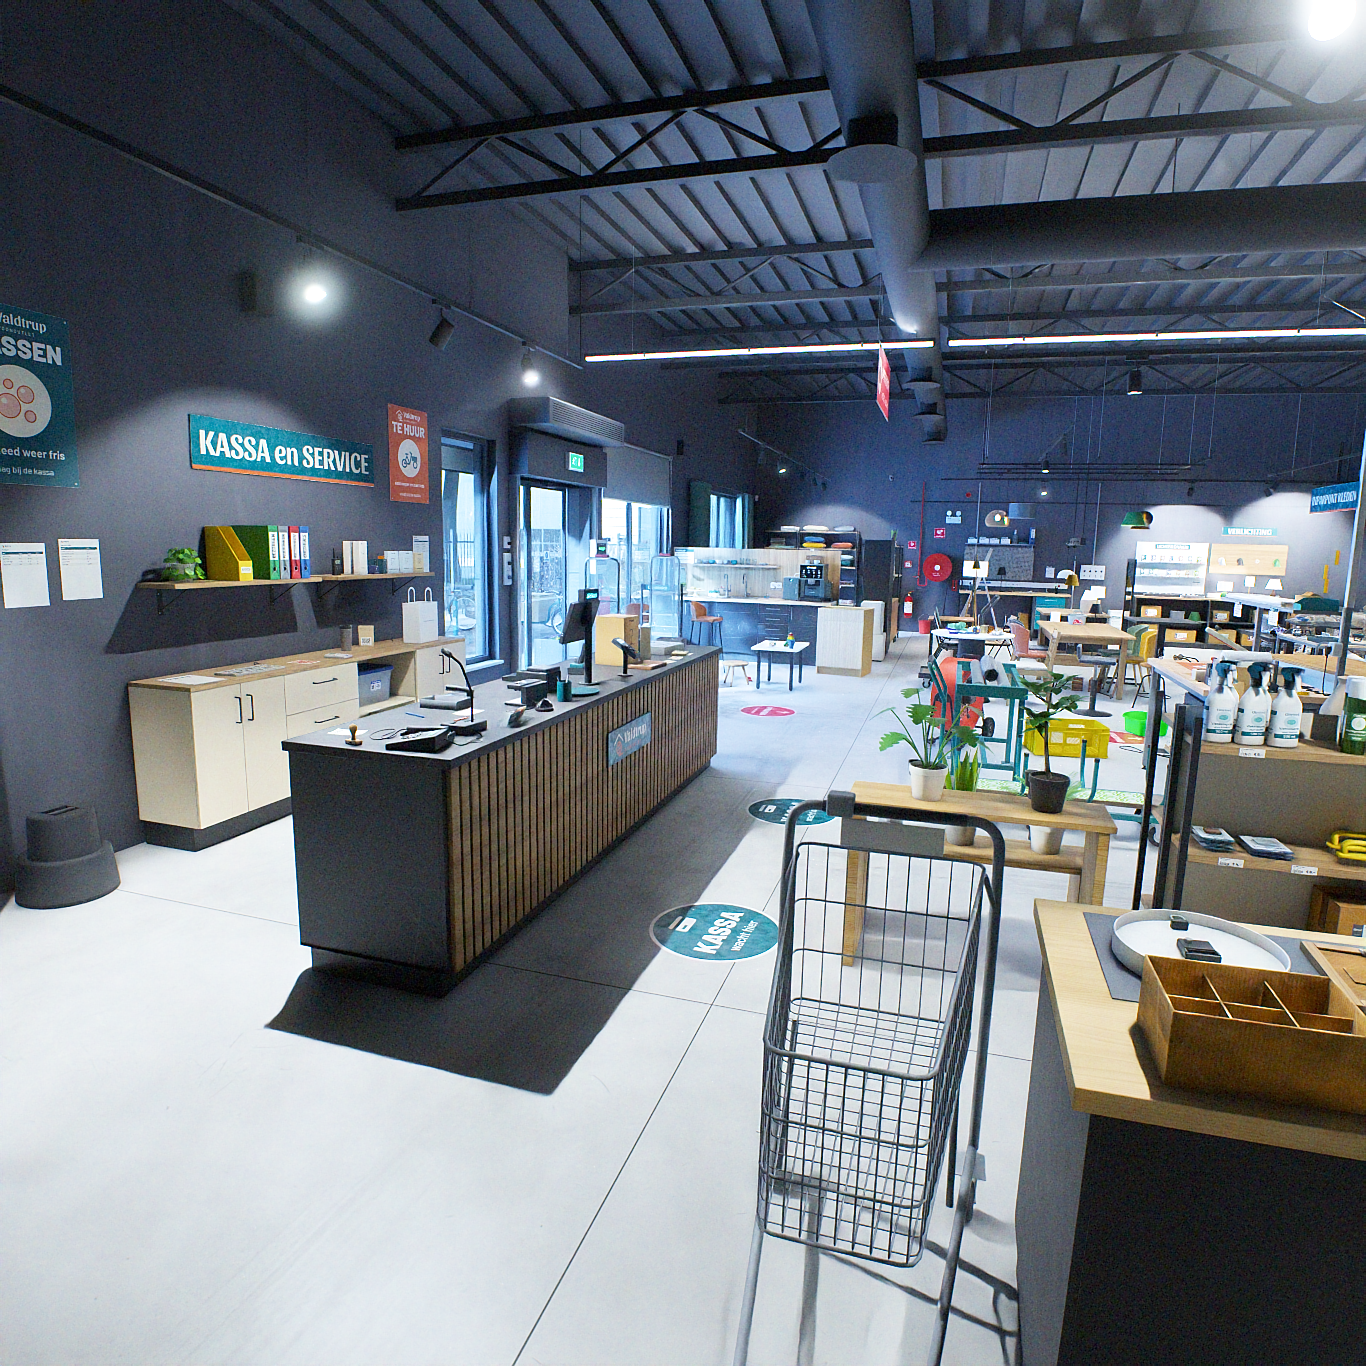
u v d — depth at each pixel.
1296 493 14.929
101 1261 1.909
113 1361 1.668
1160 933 1.686
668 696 5.258
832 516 17.431
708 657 5.994
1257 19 4.482
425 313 6.687
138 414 4.390
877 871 4.442
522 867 3.564
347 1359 1.702
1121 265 8.585
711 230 7.974
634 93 5.648
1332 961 1.587
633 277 9.460
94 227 4.073
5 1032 2.791
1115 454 15.717
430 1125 2.426
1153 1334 1.250
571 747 3.939
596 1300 1.864
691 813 5.341
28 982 3.114
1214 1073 1.213
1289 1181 1.162
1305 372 13.413
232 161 4.819
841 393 16.778
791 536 17.739
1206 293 9.538
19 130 3.693
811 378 15.166
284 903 3.882
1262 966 1.551
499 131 5.923
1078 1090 1.230
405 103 5.811
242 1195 2.133
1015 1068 2.754
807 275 9.446
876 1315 1.838
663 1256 1.990
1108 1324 1.268
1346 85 5.193
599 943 3.578
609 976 3.305
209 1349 1.708
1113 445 15.705
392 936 3.136
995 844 2.084
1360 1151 1.127
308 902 3.234
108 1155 2.250
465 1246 2.002
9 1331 1.718
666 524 12.588
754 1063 2.763
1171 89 5.241
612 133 6.225
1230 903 3.039
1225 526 15.343
